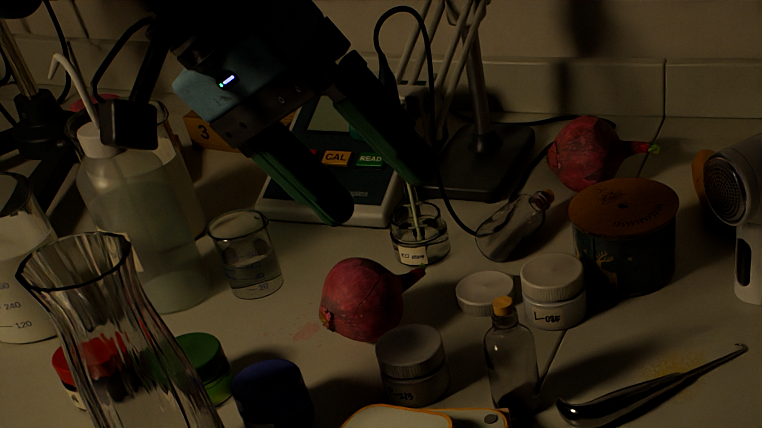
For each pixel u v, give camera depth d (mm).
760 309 838
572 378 800
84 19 1337
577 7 1108
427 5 951
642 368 799
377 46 833
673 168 1034
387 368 773
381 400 807
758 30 1064
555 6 1115
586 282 883
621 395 745
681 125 1101
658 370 795
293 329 897
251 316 920
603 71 1106
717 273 885
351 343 871
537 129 1137
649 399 756
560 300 832
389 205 1001
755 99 1074
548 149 995
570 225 976
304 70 566
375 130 591
